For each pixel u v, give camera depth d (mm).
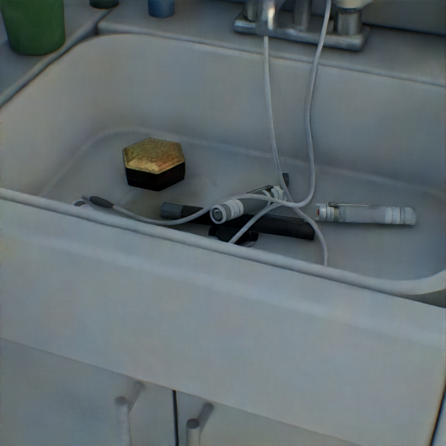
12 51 879
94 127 967
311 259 805
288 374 625
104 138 974
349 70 853
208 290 601
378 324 566
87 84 927
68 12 958
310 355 604
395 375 585
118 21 940
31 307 689
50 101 860
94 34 947
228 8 971
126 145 962
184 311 624
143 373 689
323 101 878
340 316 573
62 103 885
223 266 608
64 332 694
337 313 573
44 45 863
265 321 599
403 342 563
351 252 813
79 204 841
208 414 741
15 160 821
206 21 942
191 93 932
